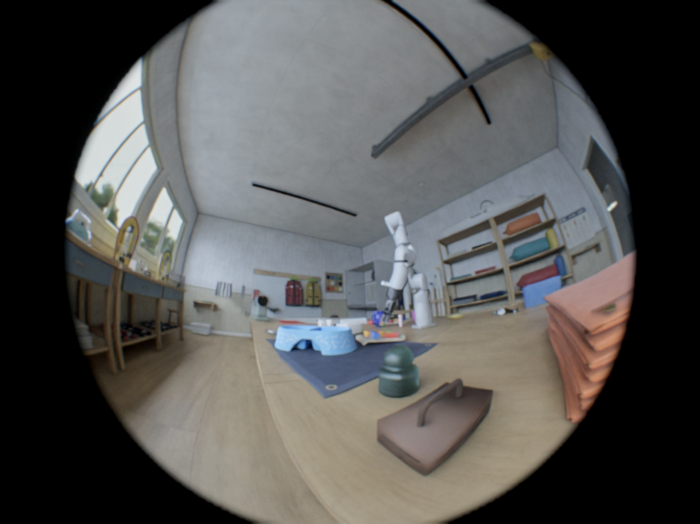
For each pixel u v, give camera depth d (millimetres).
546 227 1294
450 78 821
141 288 593
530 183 1547
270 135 1630
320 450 75
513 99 648
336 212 3621
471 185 2564
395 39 524
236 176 2187
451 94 946
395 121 1563
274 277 3744
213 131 1253
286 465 218
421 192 2950
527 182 1603
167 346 926
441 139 1724
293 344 515
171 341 1130
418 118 1360
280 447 331
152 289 788
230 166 1946
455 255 2592
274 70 796
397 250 722
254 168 2126
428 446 50
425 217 3770
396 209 3559
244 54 475
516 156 1525
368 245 5540
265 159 2007
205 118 1012
